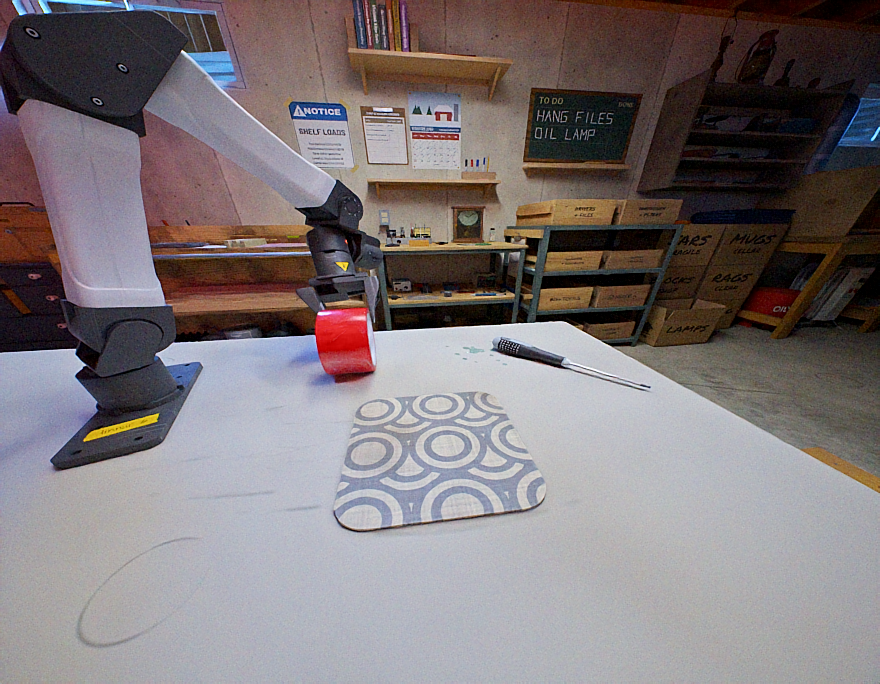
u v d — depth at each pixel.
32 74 0.200
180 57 0.257
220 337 1.662
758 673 0.130
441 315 2.266
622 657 0.135
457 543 0.185
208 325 1.792
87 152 0.235
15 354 0.476
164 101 0.267
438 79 1.510
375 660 0.135
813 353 1.882
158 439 0.271
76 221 0.242
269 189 1.667
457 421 0.296
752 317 2.260
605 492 0.219
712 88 1.533
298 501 0.215
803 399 1.390
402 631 0.145
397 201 1.796
